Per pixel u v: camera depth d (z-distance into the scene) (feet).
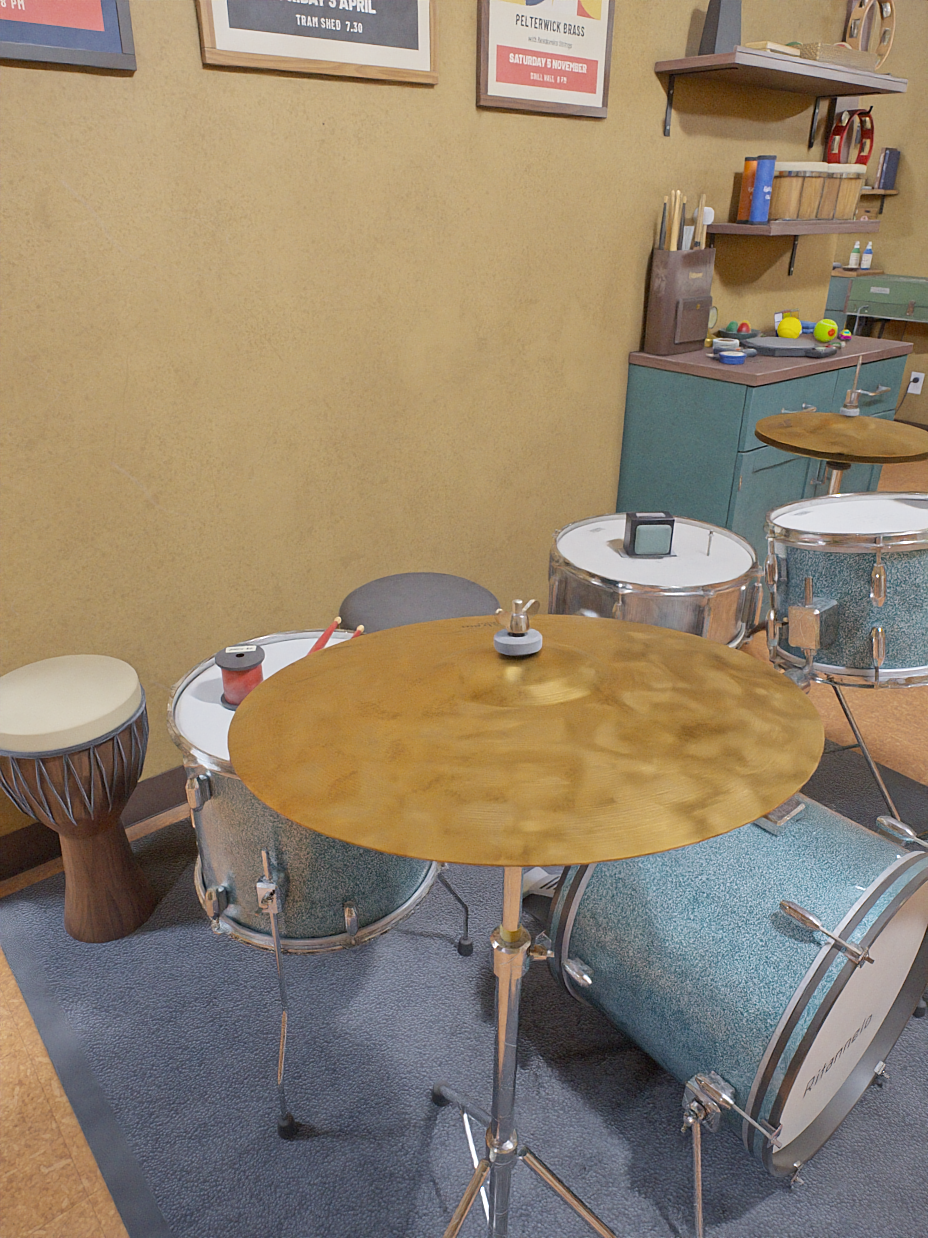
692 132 7.436
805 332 9.057
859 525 3.735
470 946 5.075
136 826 6.153
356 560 6.676
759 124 7.972
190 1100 4.267
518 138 6.288
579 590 5.014
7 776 4.495
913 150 14.847
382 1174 3.950
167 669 5.932
